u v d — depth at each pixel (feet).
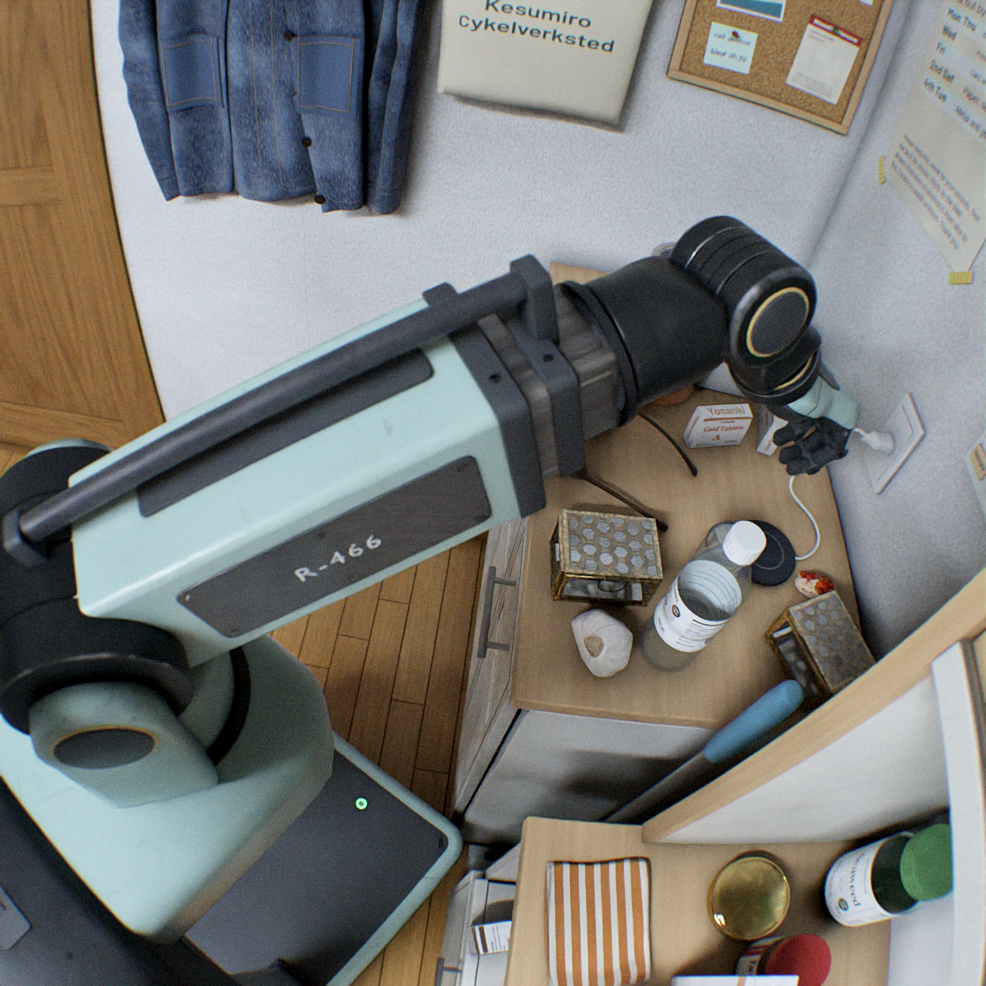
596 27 2.519
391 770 4.620
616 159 3.249
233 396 1.091
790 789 1.321
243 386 1.098
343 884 3.341
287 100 2.955
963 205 2.012
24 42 2.789
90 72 2.934
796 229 3.366
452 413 0.992
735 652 2.350
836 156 2.971
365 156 3.255
